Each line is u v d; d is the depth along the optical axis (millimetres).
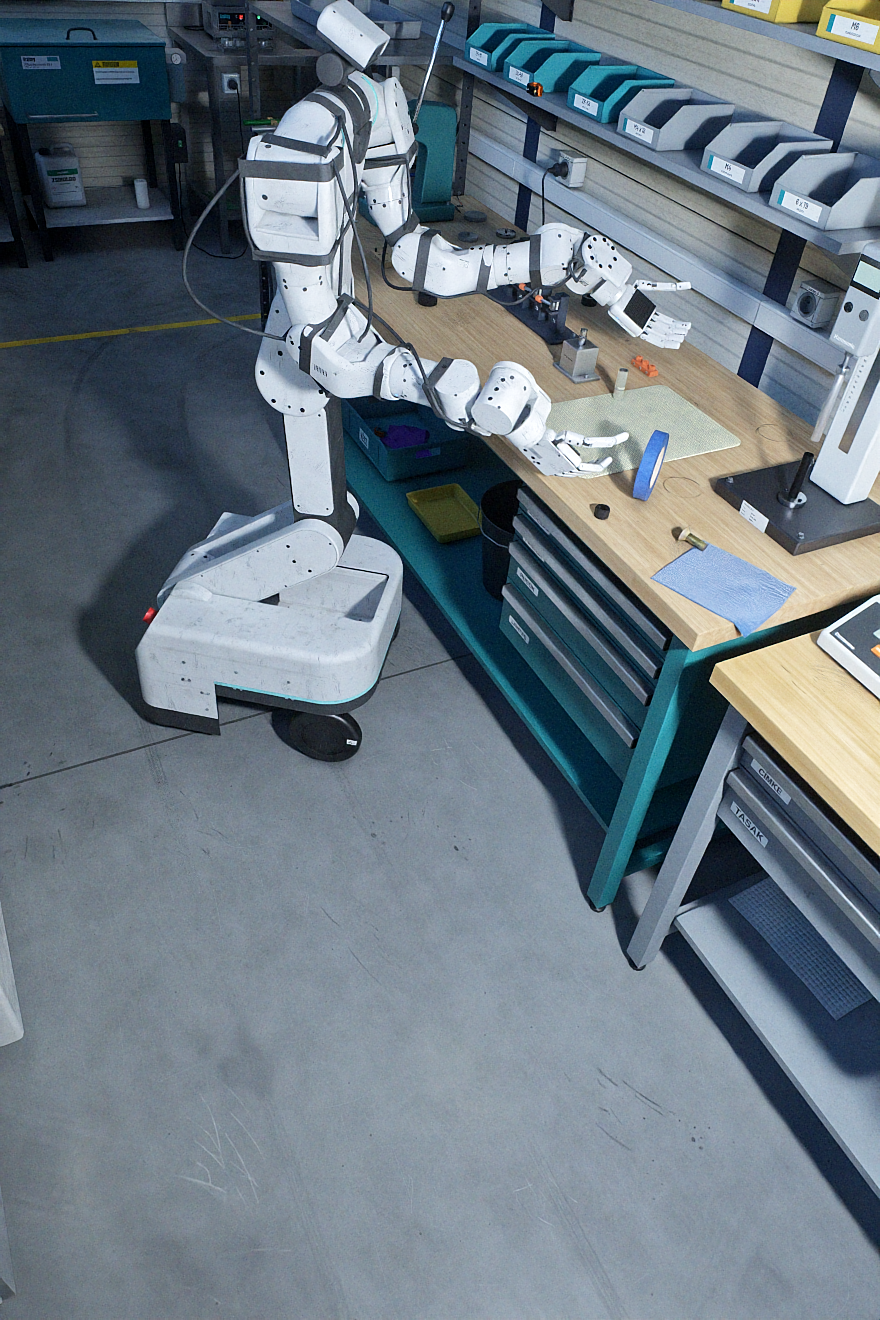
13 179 4908
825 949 1865
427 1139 1730
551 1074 1839
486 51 2434
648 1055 1883
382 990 1940
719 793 1594
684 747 1857
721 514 1737
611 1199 1680
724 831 2159
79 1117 1709
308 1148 1702
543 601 2006
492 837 2253
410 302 2356
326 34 1466
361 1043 1854
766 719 1379
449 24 3074
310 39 2834
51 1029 1824
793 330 2079
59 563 2890
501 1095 1801
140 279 4567
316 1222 1615
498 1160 1713
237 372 3927
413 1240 1607
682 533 1638
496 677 2380
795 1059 1695
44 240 4567
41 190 4989
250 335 4202
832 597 1592
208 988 1912
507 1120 1767
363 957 1991
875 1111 1637
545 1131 1758
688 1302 1572
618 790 2134
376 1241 1601
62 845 2136
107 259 4719
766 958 1844
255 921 2034
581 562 1789
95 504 3138
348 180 1615
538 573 1956
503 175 3015
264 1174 1664
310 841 2201
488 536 2488
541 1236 1627
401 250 1866
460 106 3141
